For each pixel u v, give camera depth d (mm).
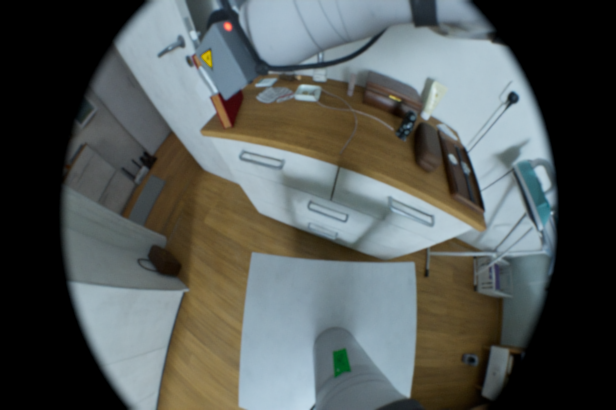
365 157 303
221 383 624
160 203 1191
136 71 334
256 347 224
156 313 554
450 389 493
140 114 1106
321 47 81
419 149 282
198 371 636
